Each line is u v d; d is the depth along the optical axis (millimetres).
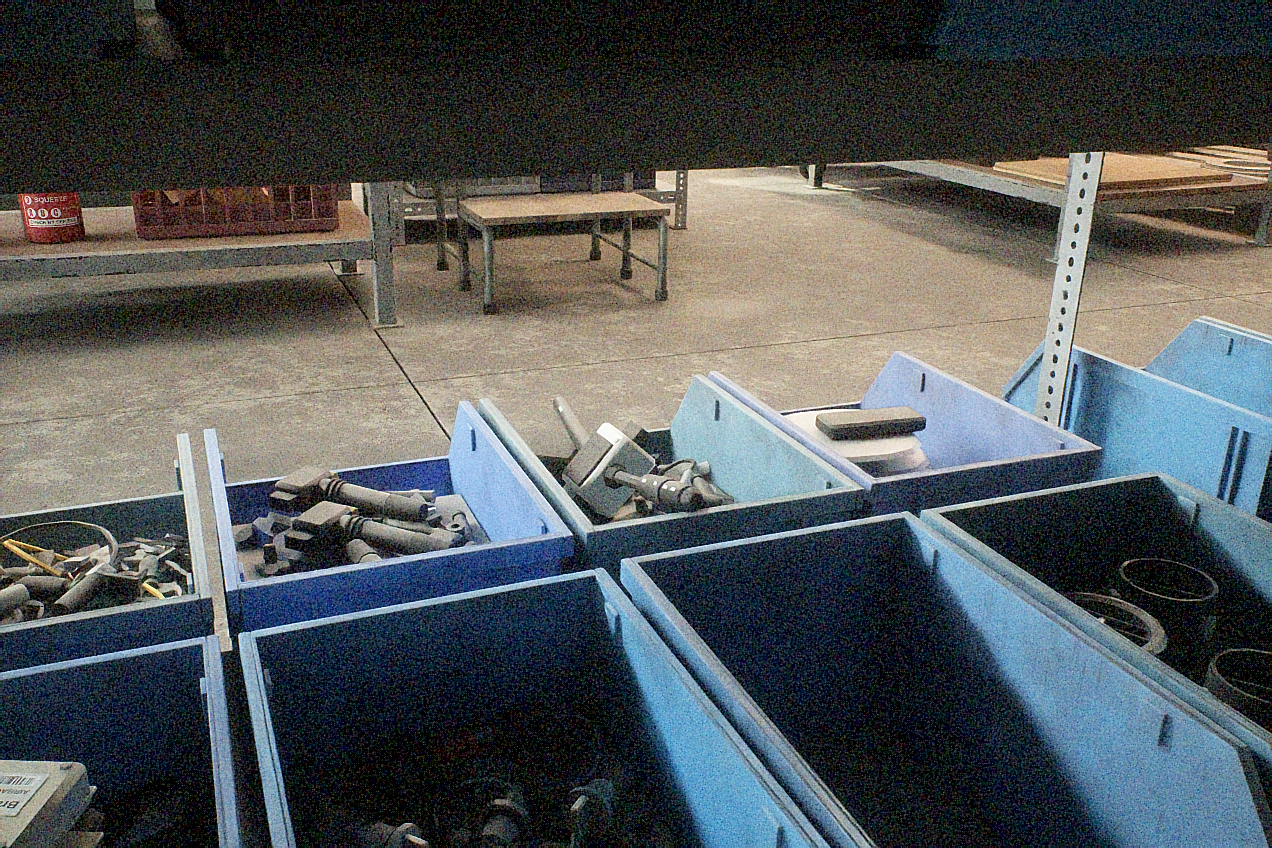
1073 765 761
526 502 947
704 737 660
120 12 319
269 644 728
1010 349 2396
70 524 1010
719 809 652
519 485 961
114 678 701
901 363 1324
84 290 2690
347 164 372
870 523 898
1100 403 1344
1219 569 953
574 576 805
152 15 737
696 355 2313
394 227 3211
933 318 2617
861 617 928
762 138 426
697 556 845
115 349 2268
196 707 728
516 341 2380
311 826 706
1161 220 3832
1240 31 476
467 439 1106
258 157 361
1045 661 774
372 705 772
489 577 859
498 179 3332
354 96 366
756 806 606
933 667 896
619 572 903
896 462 1172
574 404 2023
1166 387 1245
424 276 2899
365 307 2607
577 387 2111
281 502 1078
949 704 882
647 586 793
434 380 2138
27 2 309
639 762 769
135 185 350
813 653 921
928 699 908
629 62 387
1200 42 476
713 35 390
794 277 2973
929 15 438
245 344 2319
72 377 2104
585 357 2285
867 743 942
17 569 995
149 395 2022
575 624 815
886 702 966
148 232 2326
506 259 3103
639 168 411
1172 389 1238
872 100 438
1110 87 479
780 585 884
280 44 342
